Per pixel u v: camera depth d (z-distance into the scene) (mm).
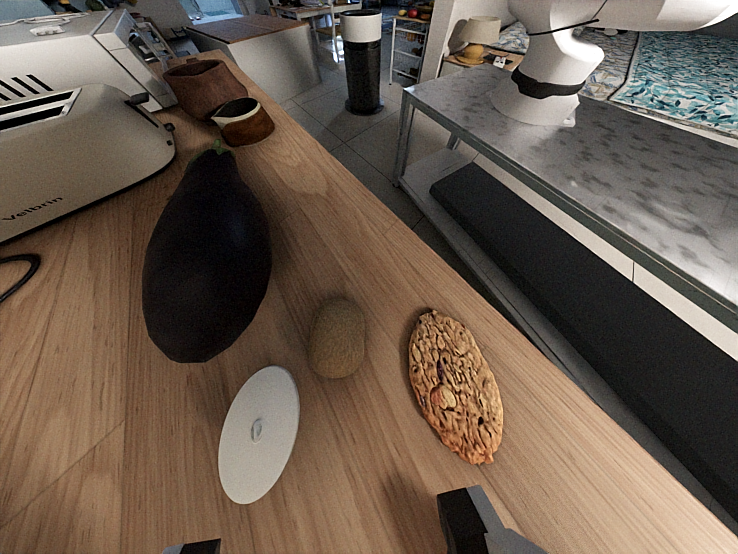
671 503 133
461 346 185
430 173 982
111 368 185
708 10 267
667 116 1060
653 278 723
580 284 570
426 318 202
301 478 143
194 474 145
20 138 240
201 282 161
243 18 1868
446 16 1208
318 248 261
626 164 374
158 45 753
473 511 61
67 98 327
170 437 157
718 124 952
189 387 176
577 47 373
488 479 141
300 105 1722
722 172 354
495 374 177
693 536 125
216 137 443
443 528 61
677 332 492
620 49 1494
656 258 262
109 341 199
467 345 186
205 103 422
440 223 798
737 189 328
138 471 146
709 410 406
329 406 166
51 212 285
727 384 430
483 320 204
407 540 126
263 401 148
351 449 151
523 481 140
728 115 917
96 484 143
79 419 164
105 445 155
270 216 297
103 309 219
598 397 465
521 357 184
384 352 188
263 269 187
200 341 144
